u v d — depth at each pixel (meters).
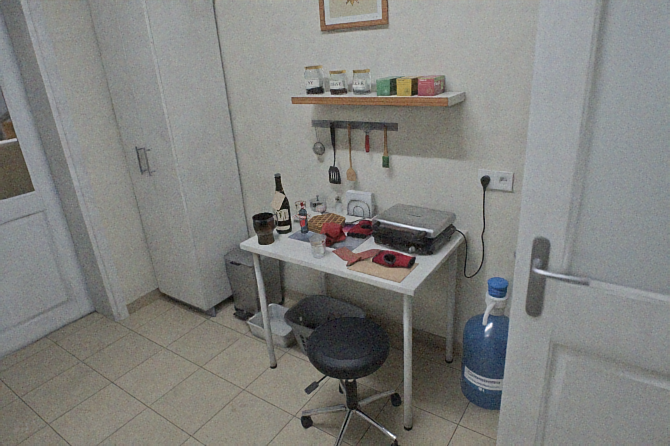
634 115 1.521
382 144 2.144
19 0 2.123
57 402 2.175
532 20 1.598
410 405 1.833
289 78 2.326
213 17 2.436
